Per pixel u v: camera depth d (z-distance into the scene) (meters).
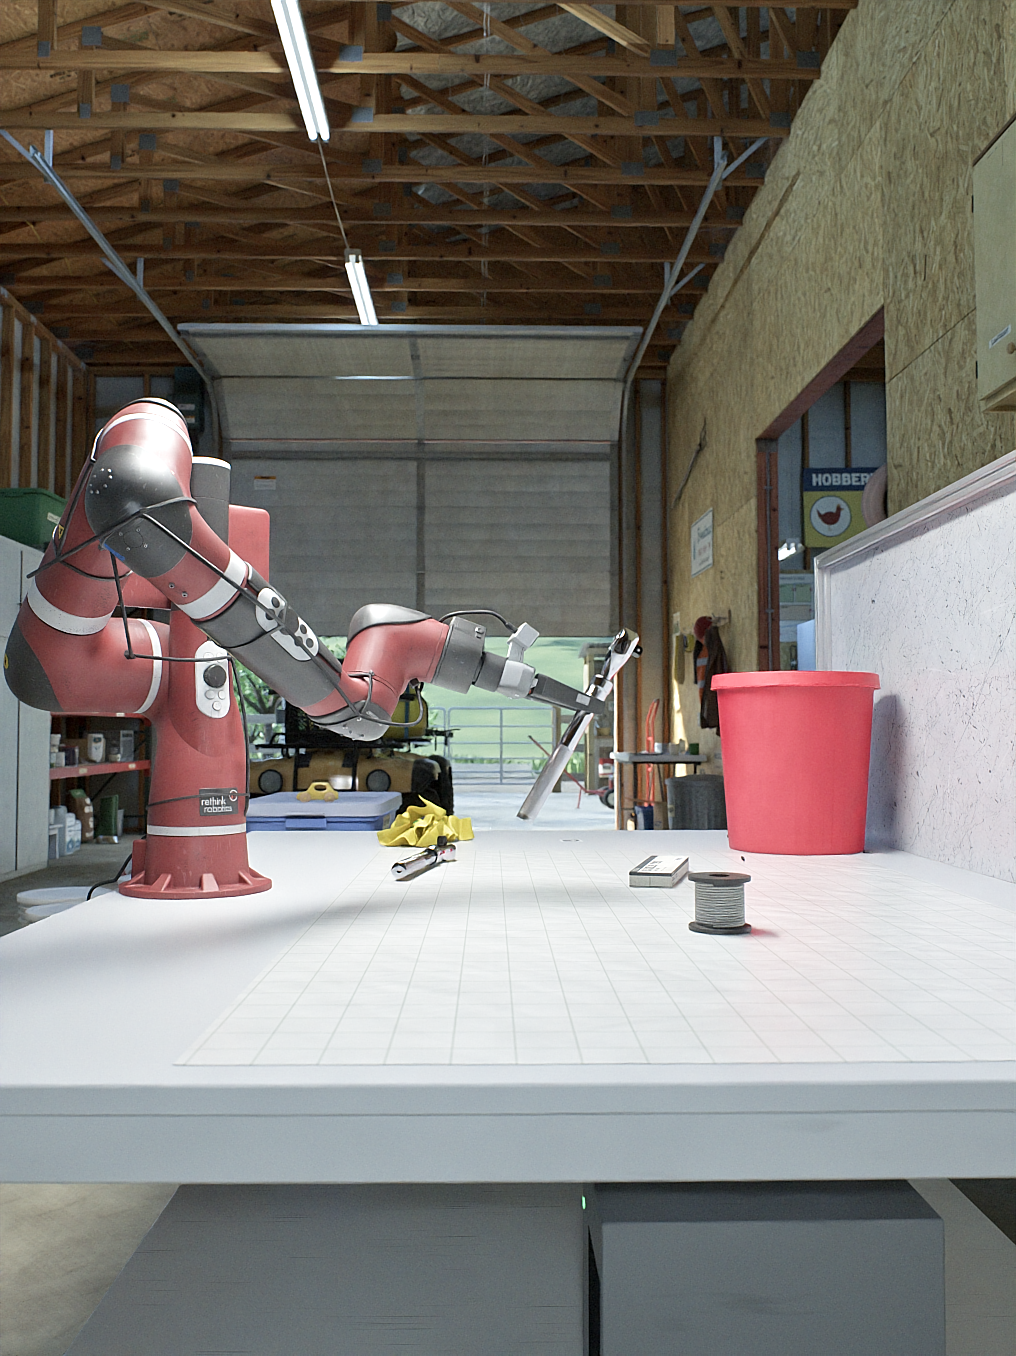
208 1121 0.751
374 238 8.496
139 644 1.635
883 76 5.170
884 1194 1.036
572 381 10.656
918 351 4.772
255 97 7.901
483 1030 0.875
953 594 1.944
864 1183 1.062
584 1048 0.825
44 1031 0.873
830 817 2.100
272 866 1.943
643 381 11.230
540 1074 0.765
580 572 10.992
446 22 7.618
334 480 10.974
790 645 11.059
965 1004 0.954
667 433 11.212
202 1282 1.475
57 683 1.559
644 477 11.188
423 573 10.913
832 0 5.506
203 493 1.650
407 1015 0.921
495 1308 1.410
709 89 7.354
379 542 10.958
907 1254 0.980
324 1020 0.905
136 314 9.656
